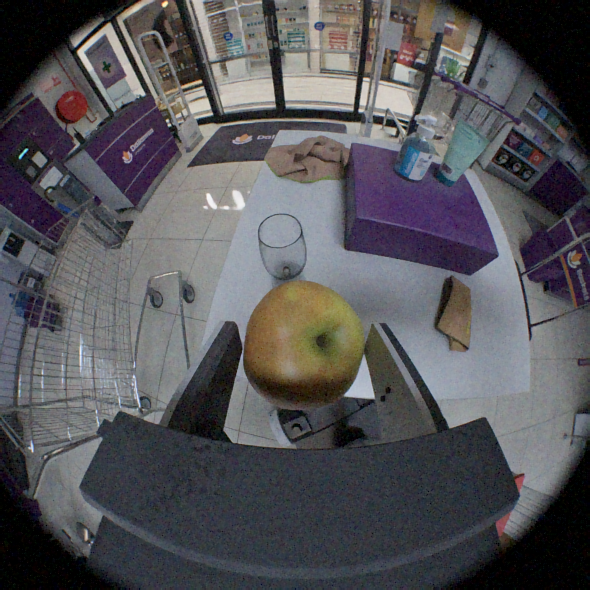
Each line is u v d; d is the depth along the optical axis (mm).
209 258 1320
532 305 939
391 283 341
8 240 882
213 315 351
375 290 340
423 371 283
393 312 323
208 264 1304
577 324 717
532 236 917
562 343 736
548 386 667
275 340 78
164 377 1067
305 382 73
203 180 1652
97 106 1458
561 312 832
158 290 1278
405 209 278
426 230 262
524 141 835
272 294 91
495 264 331
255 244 393
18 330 1220
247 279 369
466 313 285
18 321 1227
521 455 542
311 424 766
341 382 79
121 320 1229
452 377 270
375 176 309
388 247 327
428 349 294
